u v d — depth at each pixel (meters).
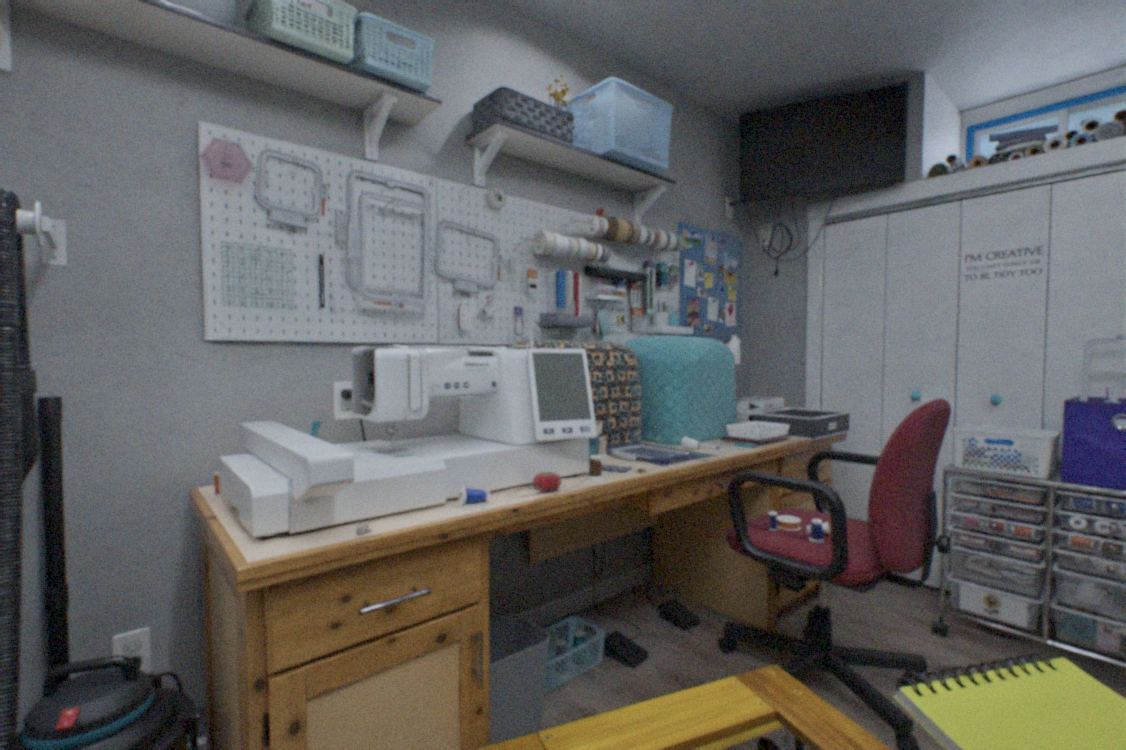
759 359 3.084
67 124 1.198
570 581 2.254
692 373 2.013
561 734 1.197
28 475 1.175
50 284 1.188
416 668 1.090
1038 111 2.626
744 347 3.100
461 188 1.829
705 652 1.956
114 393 1.266
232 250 1.396
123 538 1.285
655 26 2.094
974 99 2.687
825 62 2.350
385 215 1.658
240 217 1.405
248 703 0.902
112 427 1.265
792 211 2.911
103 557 1.262
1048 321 2.140
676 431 1.985
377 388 1.179
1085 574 1.847
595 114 2.015
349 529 1.020
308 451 0.937
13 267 0.952
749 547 1.615
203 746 1.398
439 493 1.167
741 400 2.470
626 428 1.936
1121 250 1.981
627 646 1.921
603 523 2.275
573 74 2.174
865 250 2.648
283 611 0.914
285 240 1.477
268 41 1.279
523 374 1.401
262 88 1.447
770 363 3.033
